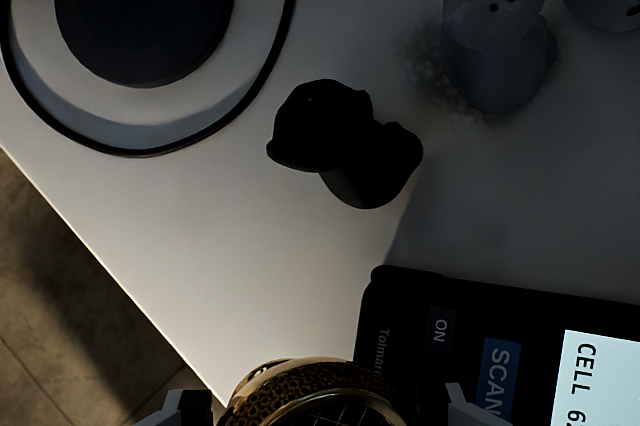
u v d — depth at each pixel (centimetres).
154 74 38.2
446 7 26.5
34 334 147.0
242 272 38.4
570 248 35.2
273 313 38.0
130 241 39.6
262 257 38.2
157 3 37.8
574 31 35.2
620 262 34.8
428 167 36.5
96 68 38.9
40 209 146.9
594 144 35.0
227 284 38.5
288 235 37.9
